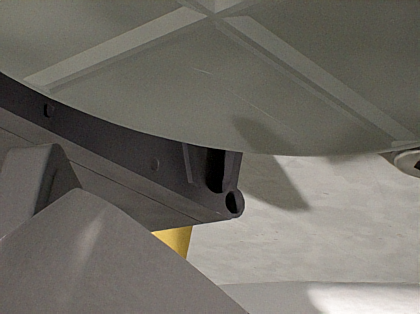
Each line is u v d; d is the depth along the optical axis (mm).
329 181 323
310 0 82
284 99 103
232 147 120
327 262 426
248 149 119
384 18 82
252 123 111
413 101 97
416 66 90
